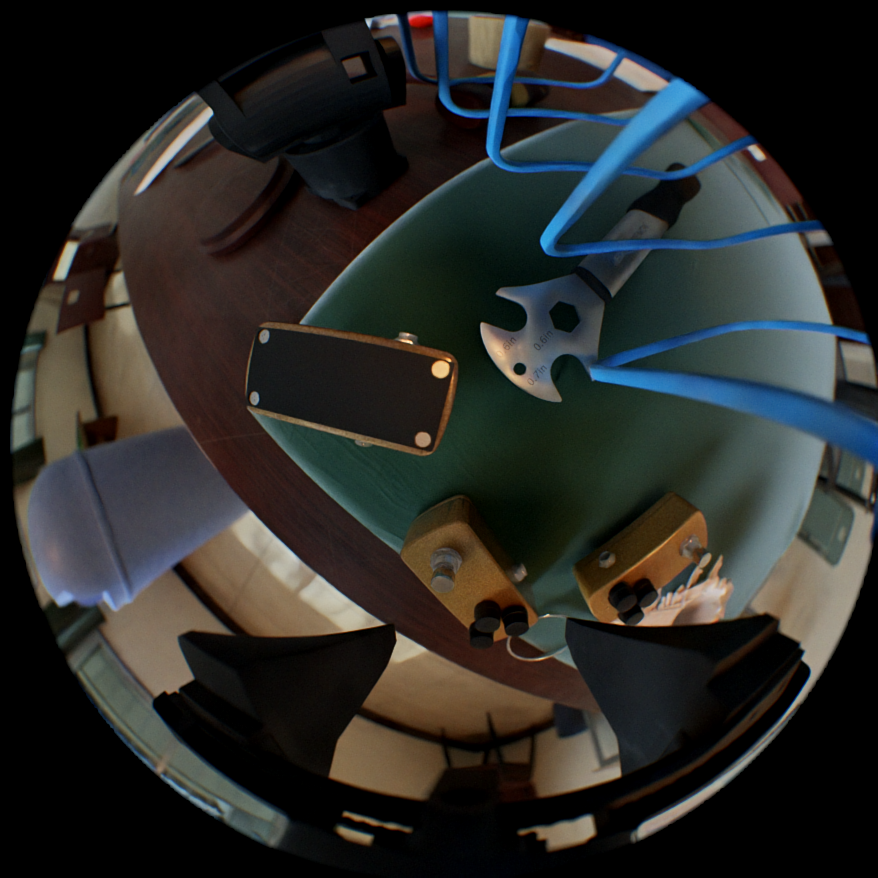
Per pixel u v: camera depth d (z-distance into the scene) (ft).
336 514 0.547
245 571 3.588
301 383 0.321
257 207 0.352
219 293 0.451
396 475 0.521
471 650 0.620
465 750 4.432
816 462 0.445
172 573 3.385
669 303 0.422
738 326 0.312
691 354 0.441
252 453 0.528
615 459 0.499
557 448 0.499
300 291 0.455
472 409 0.491
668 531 0.392
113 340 2.766
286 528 0.562
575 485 0.512
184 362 0.488
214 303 0.456
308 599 3.596
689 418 0.472
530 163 0.272
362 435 0.342
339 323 0.466
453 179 0.390
